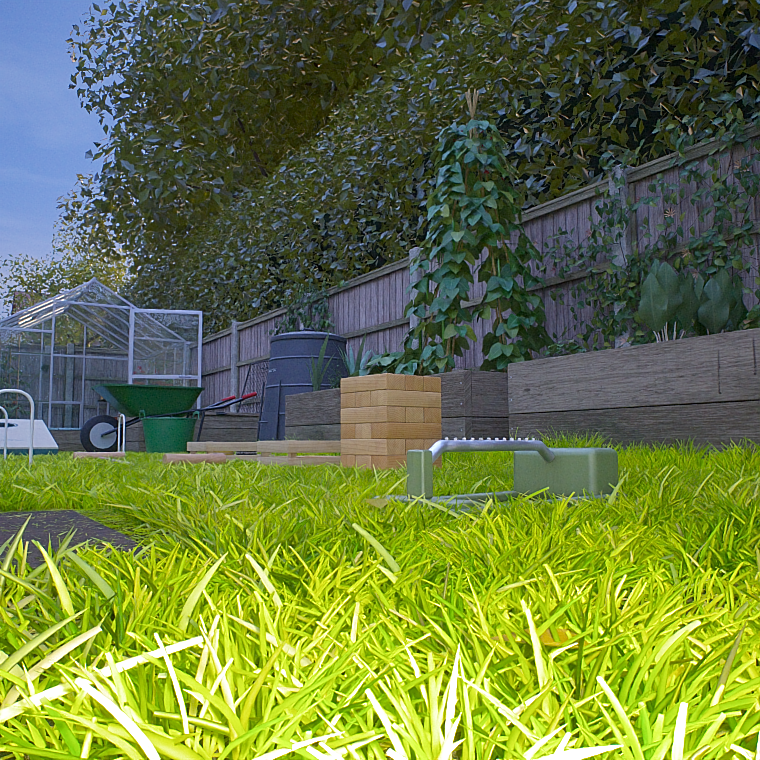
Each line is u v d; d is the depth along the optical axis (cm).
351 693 18.8
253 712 21.3
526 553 47.2
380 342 605.4
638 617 27.4
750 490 86.0
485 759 18.4
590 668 23.6
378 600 30.5
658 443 223.9
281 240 924.2
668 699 20.2
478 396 339.5
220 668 19.1
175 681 18.1
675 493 81.3
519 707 19.0
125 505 83.5
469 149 394.0
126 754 18.4
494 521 60.7
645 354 250.1
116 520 85.3
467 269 379.0
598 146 533.8
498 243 482.7
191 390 596.4
